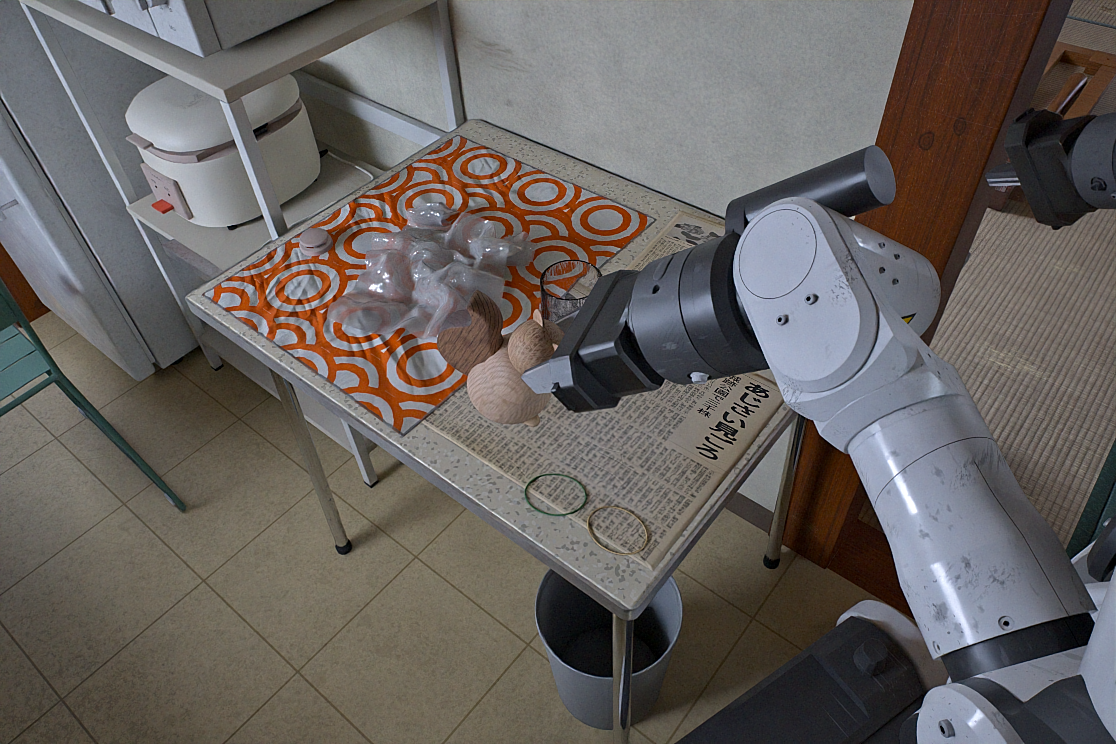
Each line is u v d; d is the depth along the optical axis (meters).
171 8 1.077
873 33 0.904
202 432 1.873
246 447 1.837
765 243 0.430
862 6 0.894
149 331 1.889
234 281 1.143
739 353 0.479
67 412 1.932
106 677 1.481
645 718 1.393
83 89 1.543
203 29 1.086
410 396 0.980
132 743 1.398
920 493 0.372
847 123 0.988
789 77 1.001
